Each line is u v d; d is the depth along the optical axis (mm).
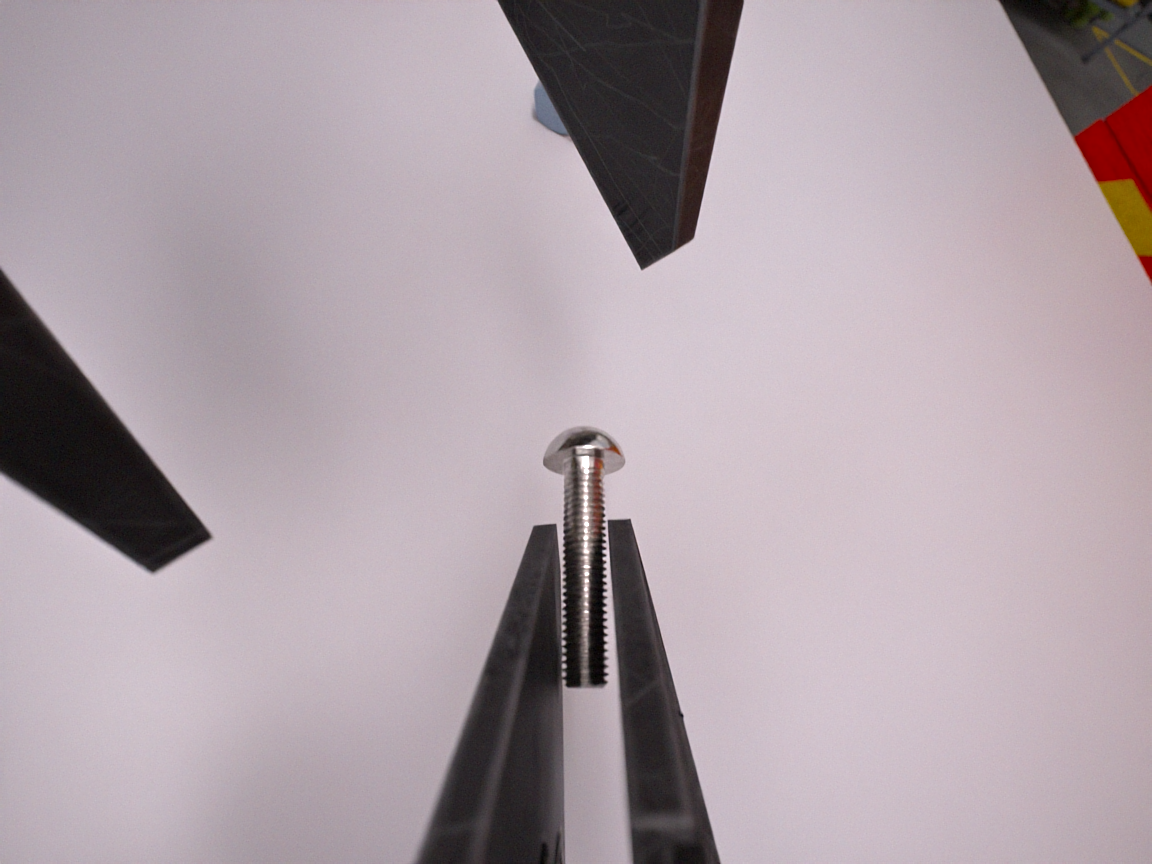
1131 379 410
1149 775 264
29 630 131
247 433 164
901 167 388
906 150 401
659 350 239
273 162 199
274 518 159
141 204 176
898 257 344
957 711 232
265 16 221
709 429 234
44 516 139
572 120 108
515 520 187
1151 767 266
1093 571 305
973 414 314
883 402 286
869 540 247
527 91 265
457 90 248
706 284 266
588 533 102
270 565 154
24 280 156
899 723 218
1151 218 694
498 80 260
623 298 242
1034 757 239
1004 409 329
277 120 206
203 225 181
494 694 57
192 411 160
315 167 205
